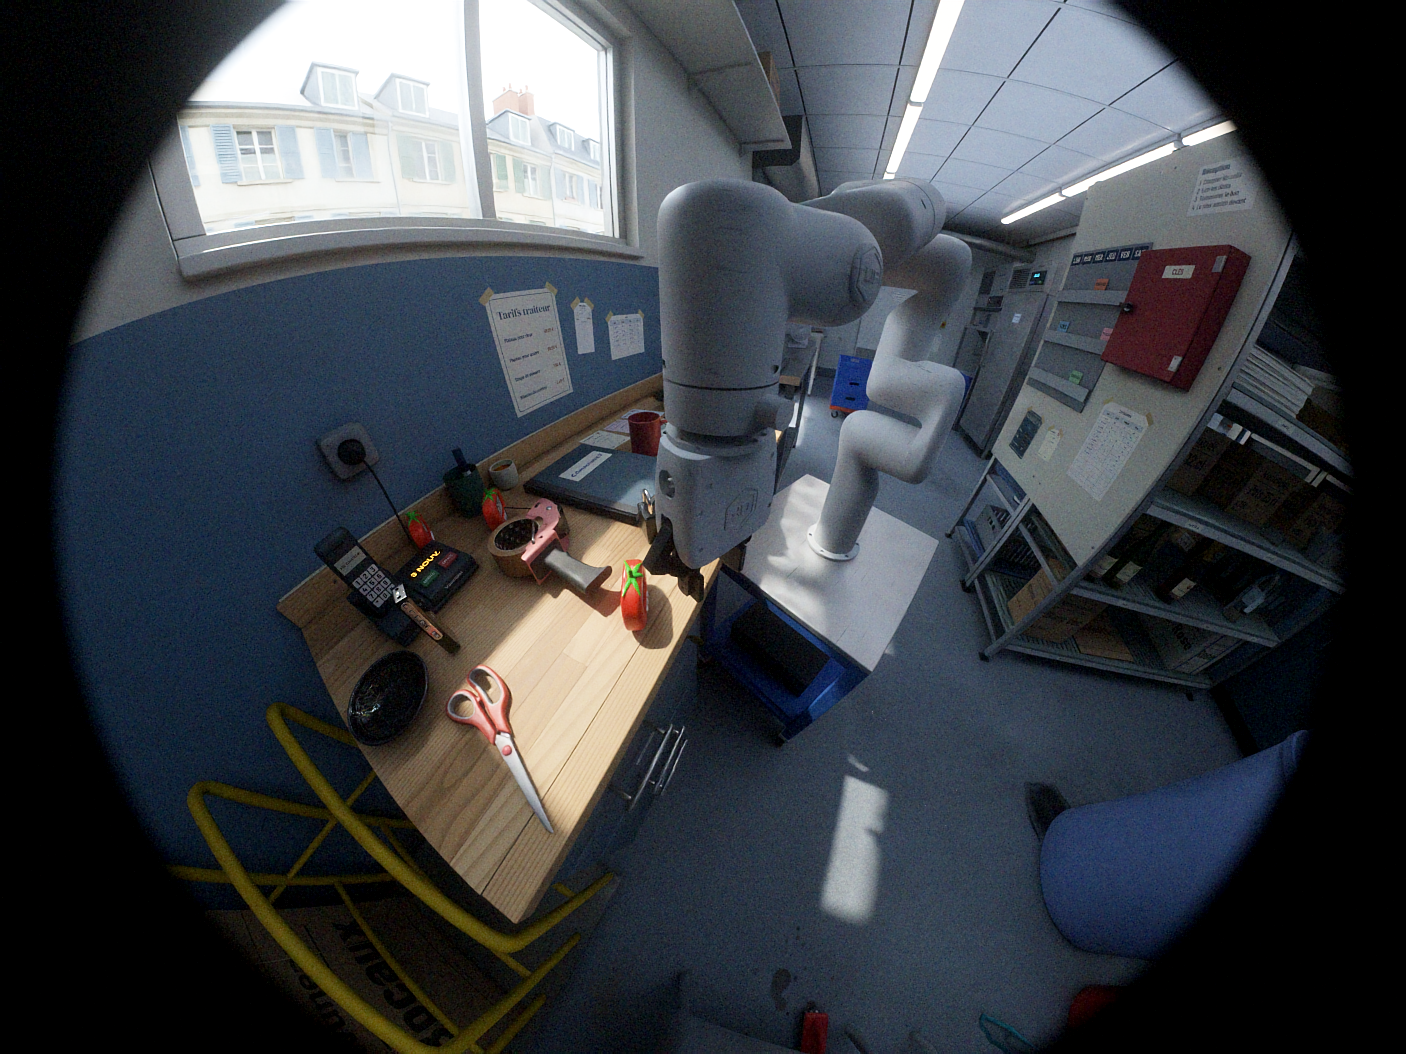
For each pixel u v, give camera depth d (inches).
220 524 7.54
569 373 31.51
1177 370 12.27
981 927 12.39
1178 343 11.64
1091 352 24.93
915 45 22.41
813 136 63.42
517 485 25.44
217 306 5.35
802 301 5.72
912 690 37.10
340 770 13.24
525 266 21.92
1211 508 15.83
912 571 22.81
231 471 7.86
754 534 26.74
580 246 25.44
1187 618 18.35
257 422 8.72
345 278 10.65
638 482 24.24
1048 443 33.89
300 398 10.61
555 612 15.30
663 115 27.29
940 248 10.96
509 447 26.67
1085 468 26.13
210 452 6.73
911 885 17.98
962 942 11.84
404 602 9.86
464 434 22.15
